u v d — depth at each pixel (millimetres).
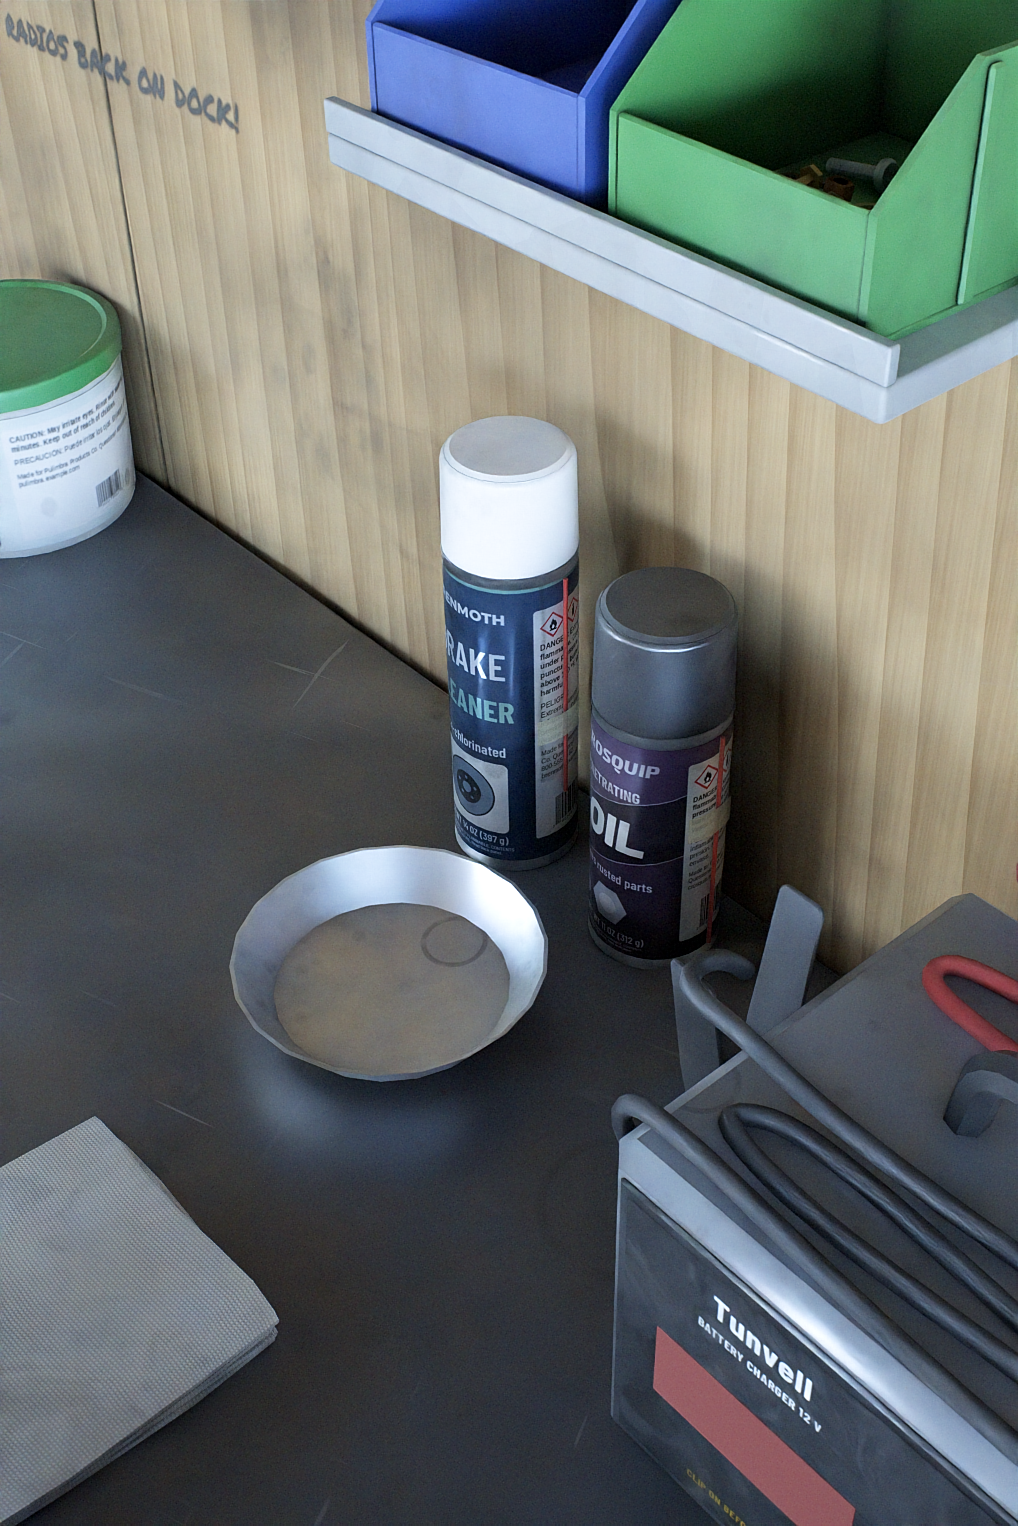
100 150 1137
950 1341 545
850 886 877
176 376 1192
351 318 998
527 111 574
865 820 846
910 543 746
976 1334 538
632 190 552
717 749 830
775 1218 570
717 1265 580
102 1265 768
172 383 1201
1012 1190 586
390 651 1130
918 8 590
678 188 536
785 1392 581
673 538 865
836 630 805
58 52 1122
